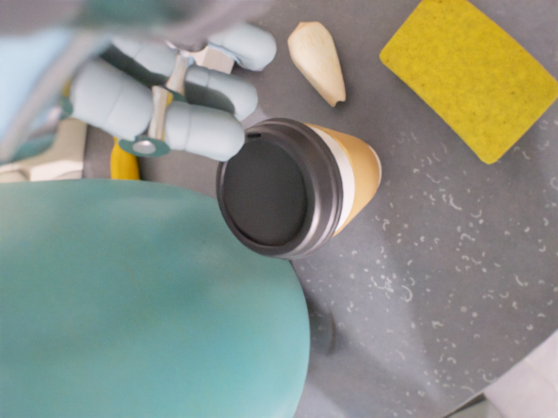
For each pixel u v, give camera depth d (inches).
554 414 30.38
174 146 3.45
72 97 2.30
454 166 7.04
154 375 4.20
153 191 7.63
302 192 5.00
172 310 5.06
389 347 8.96
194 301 5.50
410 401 8.73
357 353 9.71
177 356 4.65
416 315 8.28
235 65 10.57
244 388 5.44
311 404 11.42
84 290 4.22
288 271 9.15
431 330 8.05
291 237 5.34
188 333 5.03
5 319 3.13
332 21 8.16
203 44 3.86
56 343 3.44
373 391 9.55
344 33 8.04
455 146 6.93
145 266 5.28
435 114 7.08
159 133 3.20
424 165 7.51
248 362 5.75
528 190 6.00
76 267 4.40
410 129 7.55
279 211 5.37
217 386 4.95
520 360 6.47
